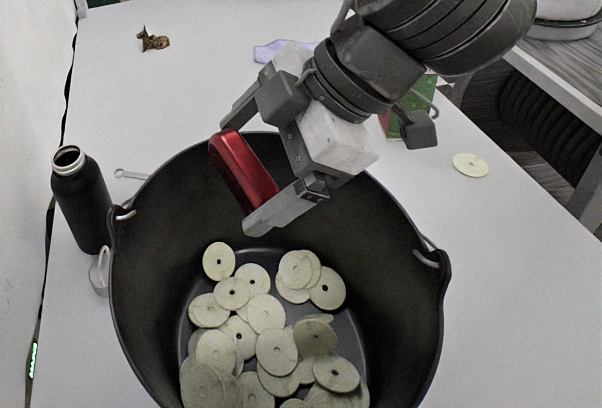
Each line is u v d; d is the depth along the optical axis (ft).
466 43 0.854
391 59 0.973
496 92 3.824
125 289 1.450
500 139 4.160
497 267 1.832
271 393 1.556
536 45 2.565
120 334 1.215
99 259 1.936
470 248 1.915
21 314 1.823
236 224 1.992
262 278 1.923
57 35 3.464
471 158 2.285
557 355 1.557
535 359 1.558
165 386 1.438
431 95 2.247
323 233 1.825
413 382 1.138
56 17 3.499
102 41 3.965
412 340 1.286
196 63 3.433
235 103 1.424
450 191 2.159
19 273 1.859
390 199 1.444
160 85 3.267
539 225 1.951
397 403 1.191
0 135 2.006
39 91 2.681
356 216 1.634
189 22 4.003
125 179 2.555
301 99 1.058
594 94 2.185
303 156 1.030
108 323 1.892
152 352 1.497
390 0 0.874
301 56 1.183
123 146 2.787
